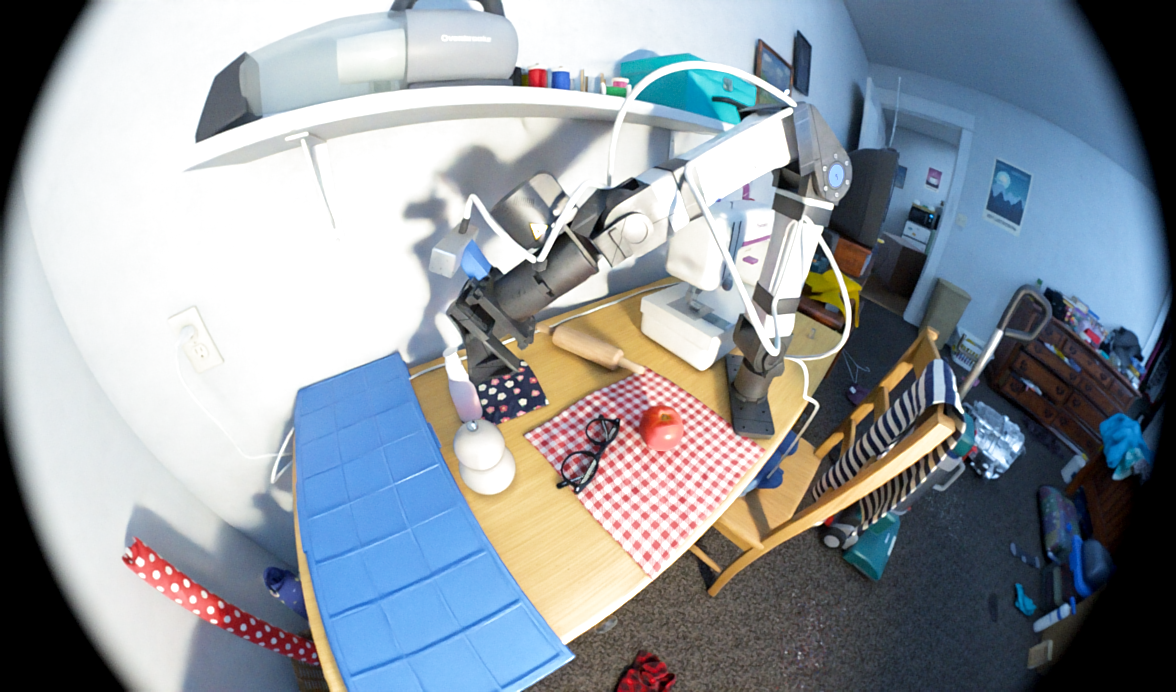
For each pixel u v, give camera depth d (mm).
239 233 282
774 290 369
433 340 582
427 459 360
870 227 1040
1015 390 1004
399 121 315
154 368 213
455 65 242
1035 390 837
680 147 746
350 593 196
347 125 240
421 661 158
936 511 726
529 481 373
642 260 855
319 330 427
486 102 269
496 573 251
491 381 528
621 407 487
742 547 576
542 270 306
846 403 1412
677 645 598
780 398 495
